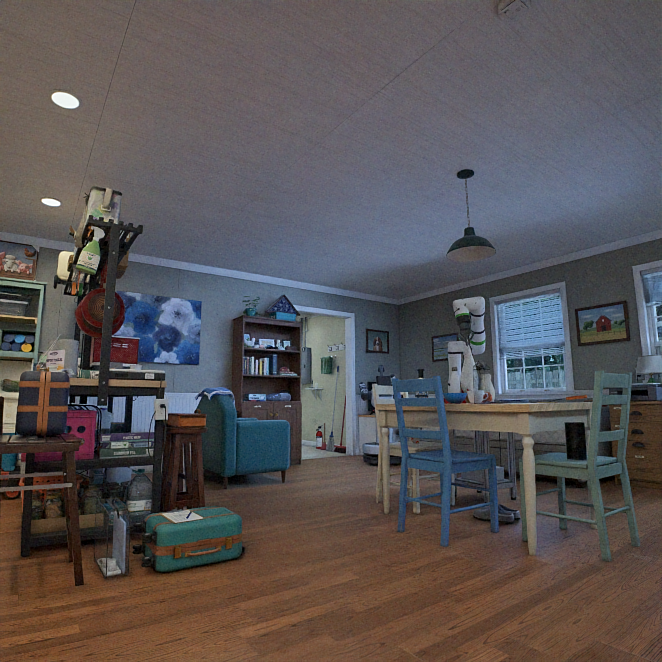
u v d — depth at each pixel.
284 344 5.762
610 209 3.719
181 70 2.133
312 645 1.356
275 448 4.154
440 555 2.175
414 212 3.842
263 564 2.068
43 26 1.820
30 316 4.256
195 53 2.025
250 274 5.679
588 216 3.876
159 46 1.974
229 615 1.552
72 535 1.778
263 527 2.693
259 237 4.428
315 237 4.437
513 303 5.590
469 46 1.985
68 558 2.074
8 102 2.306
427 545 2.334
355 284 6.242
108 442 2.479
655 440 3.563
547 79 2.184
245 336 5.454
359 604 1.646
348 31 1.909
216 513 2.214
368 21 1.854
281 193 3.482
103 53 1.999
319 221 4.038
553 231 4.244
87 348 3.220
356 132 2.677
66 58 2.017
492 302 5.732
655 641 1.291
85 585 1.770
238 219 3.980
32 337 3.986
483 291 5.878
